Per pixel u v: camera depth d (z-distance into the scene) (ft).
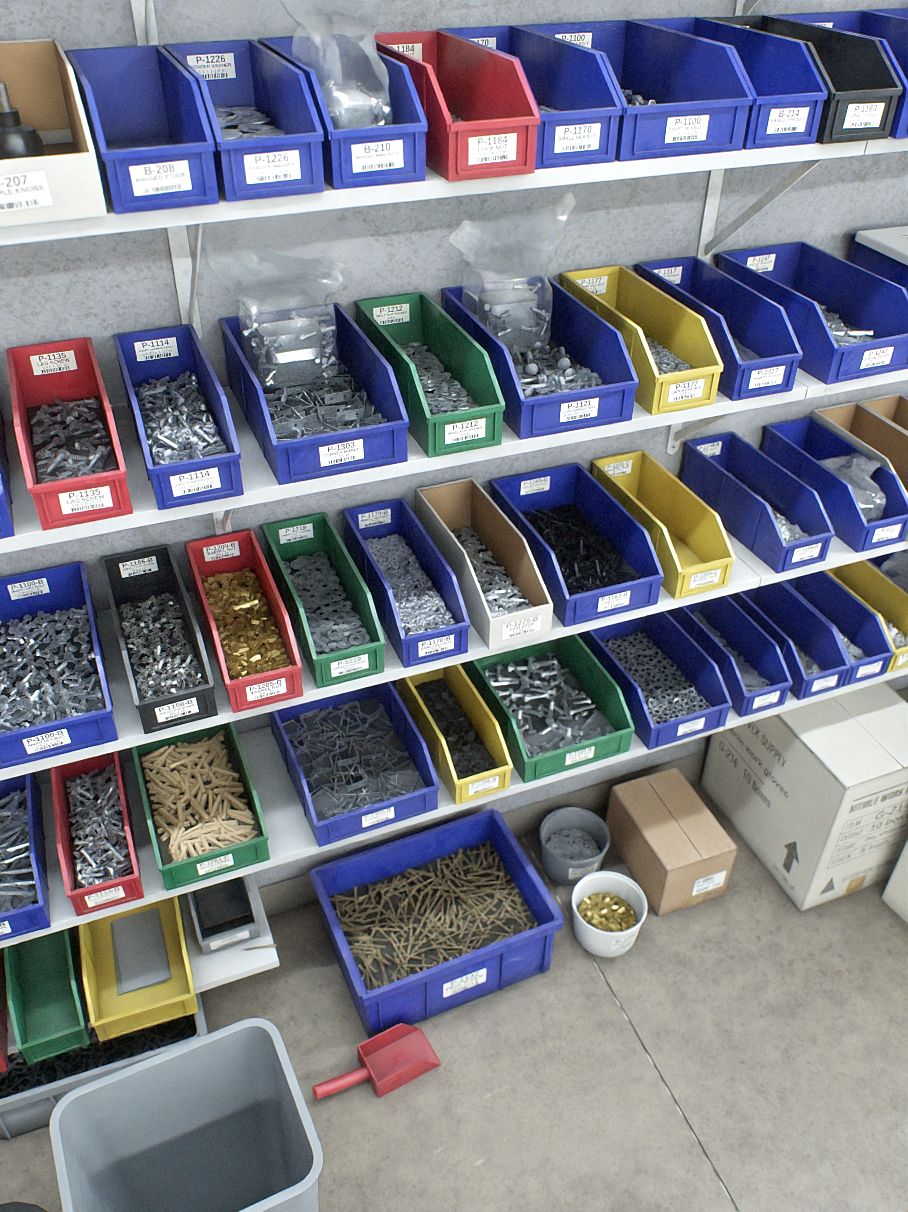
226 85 3.856
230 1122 4.974
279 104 3.571
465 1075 6.109
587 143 3.571
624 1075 6.114
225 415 3.777
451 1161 5.705
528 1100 5.988
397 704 5.698
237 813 5.292
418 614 4.858
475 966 6.257
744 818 7.487
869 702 6.881
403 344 4.798
